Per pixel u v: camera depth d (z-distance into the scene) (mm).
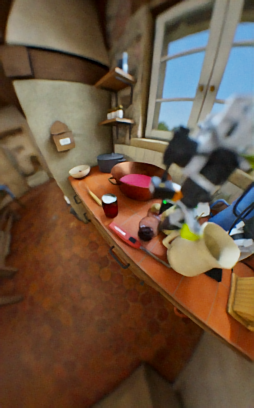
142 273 207
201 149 66
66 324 367
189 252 145
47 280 639
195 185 106
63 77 182
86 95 337
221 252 115
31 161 2944
